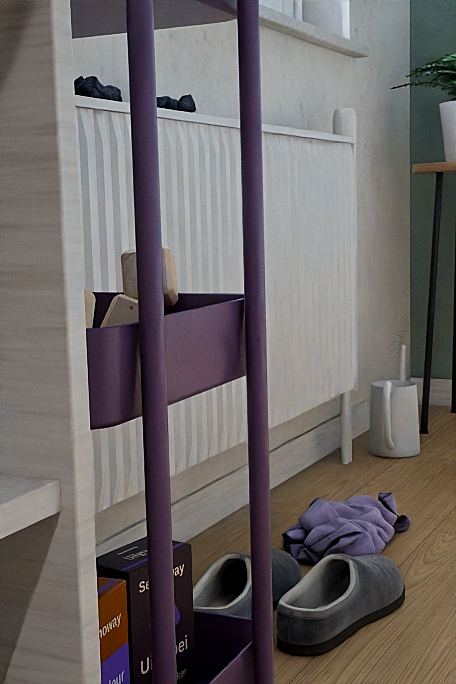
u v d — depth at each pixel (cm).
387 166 251.5
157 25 89.3
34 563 59.4
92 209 120.8
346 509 162.7
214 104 169.4
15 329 57.9
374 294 246.1
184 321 77.0
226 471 178.1
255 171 84.2
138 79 67.3
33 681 60.6
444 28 259.5
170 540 71.9
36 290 56.9
